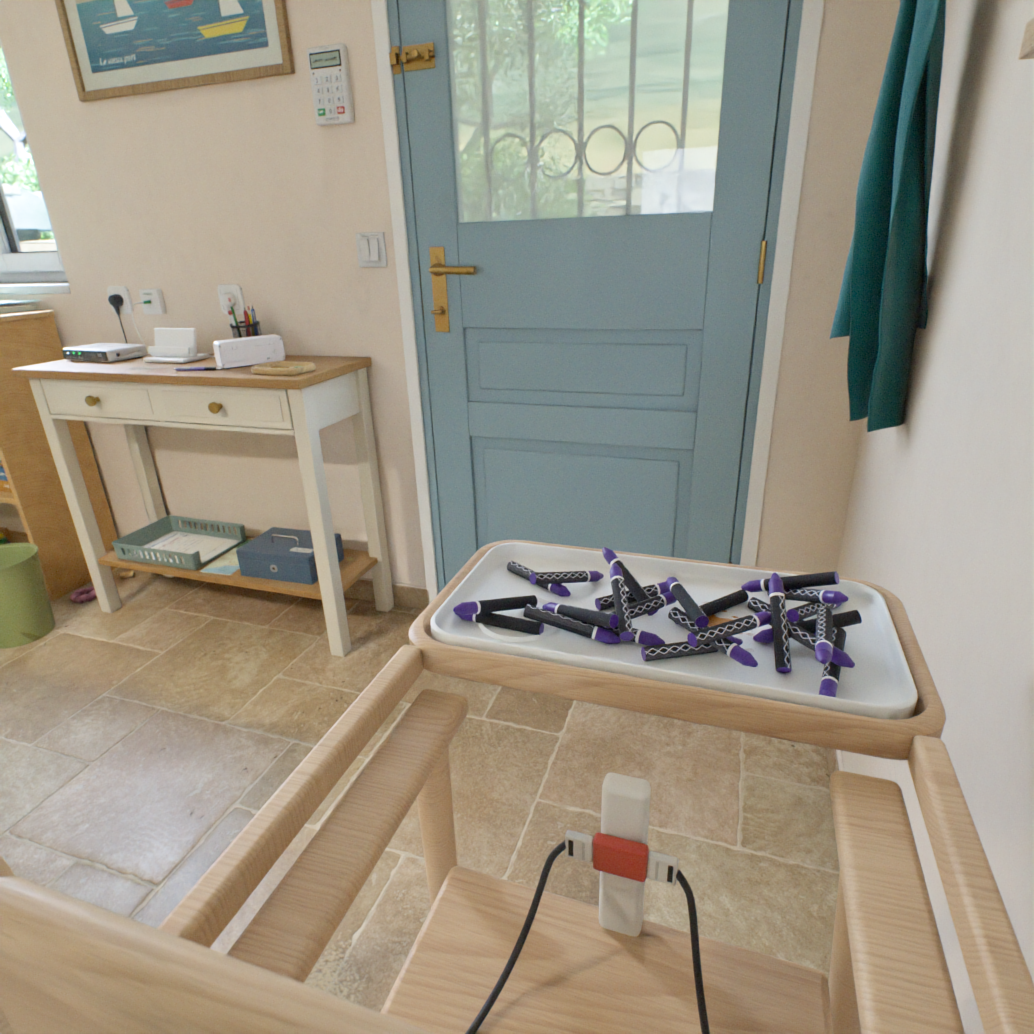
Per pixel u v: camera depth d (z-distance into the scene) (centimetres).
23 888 19.4
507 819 135.5
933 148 99.9
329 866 40.9
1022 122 74.8
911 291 106.4
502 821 135.1
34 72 188.8
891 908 37.2
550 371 172.8
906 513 107.0
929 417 99.6
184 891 122.4
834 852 125.8
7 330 205.9
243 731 163.0
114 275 206.6
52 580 227.5
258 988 16.5
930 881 79.4
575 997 50.6
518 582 70.7
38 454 218.8
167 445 226.3
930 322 104.3
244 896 38.1
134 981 16.9
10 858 130.4
